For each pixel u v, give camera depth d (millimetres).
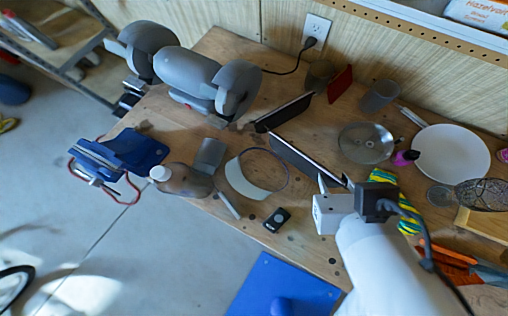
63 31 1285
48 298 1385
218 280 1374
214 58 773
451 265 565
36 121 1738
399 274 204
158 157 661
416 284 193
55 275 1414
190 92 585
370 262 227
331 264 575
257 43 785
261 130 658
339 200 343
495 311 534
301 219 610
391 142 625
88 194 1557
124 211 1526
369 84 714
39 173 1614
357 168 645
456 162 631
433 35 463
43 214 1528
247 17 706
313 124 689
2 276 1095
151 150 668
